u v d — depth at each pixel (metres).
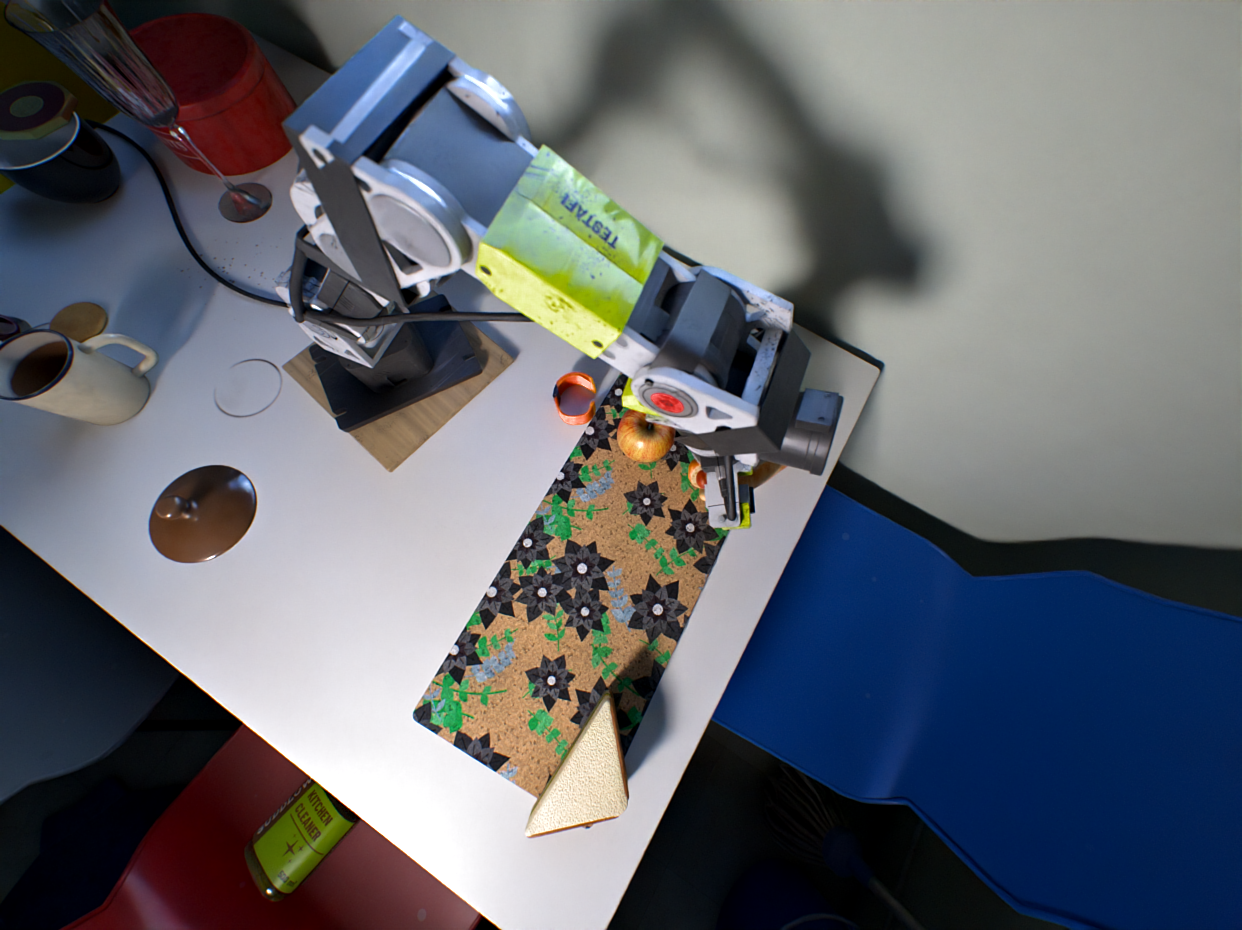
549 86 0.492
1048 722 0.530
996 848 0.496
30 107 0.508
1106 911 0.397
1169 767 0.424
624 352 0.225
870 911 0.928
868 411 0.660
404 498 0.471
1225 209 0.286
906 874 0.913
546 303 0.204
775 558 0.471
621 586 0.451
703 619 0.448
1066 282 0.373
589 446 0.495
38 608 0.673
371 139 0.162
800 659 0.701
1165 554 0.570
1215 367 0.364
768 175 0.439
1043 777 0.504
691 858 0.982
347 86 0.163
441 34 0.513
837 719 0.672
